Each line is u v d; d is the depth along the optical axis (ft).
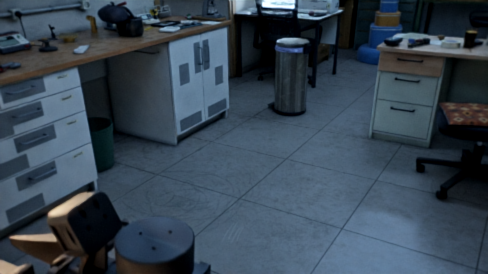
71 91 7.776
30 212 7.633
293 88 12.237
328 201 8.453
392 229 7.633
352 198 8.547
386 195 8.641
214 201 8.481
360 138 11.132
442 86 10.121
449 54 9.314
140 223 1.250
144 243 1.173
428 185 8.986
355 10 19.869
